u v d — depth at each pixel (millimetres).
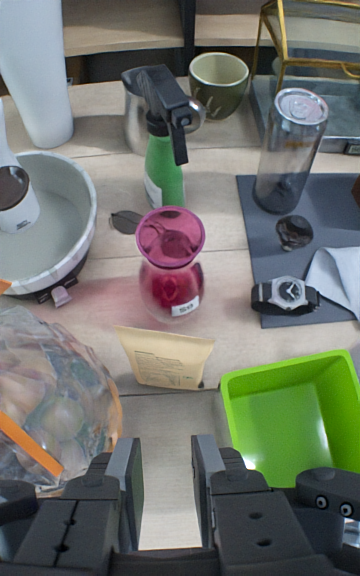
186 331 516
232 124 661
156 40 688
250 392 462
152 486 438
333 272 540
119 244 566
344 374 391
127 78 568
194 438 128
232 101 607
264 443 446
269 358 502
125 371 494
